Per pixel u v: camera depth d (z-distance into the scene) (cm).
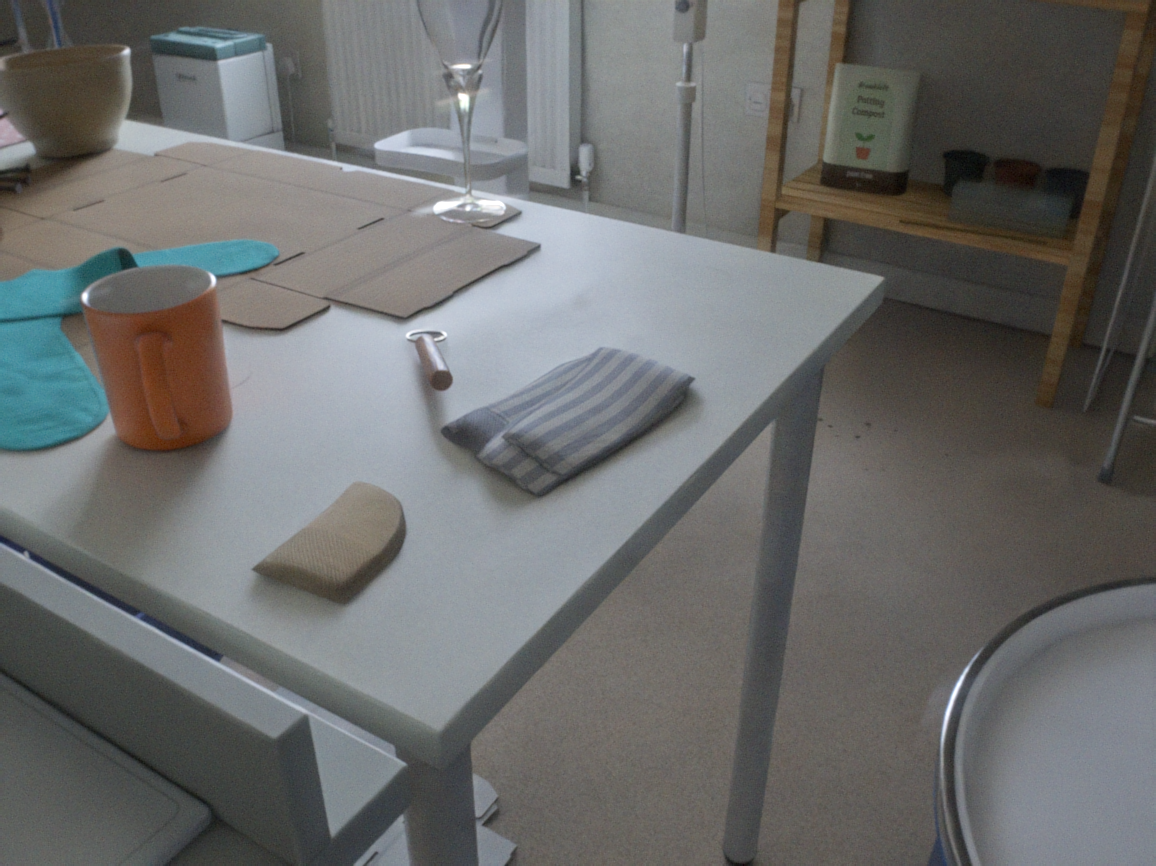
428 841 57.5
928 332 257.0
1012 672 56.7
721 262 94.7
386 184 112.6
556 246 97.8
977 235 220.5
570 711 148.8
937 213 232.2
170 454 66.3
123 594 57.2
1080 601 59.6
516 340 80.7
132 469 64.8
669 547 181.9
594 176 307.3
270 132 332.2
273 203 107.2
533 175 306.8
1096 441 213.1
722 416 70.9
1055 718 53.1
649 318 84.3
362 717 49.4
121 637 41.3
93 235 99.3
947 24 239.4
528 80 293.9
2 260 93.8
